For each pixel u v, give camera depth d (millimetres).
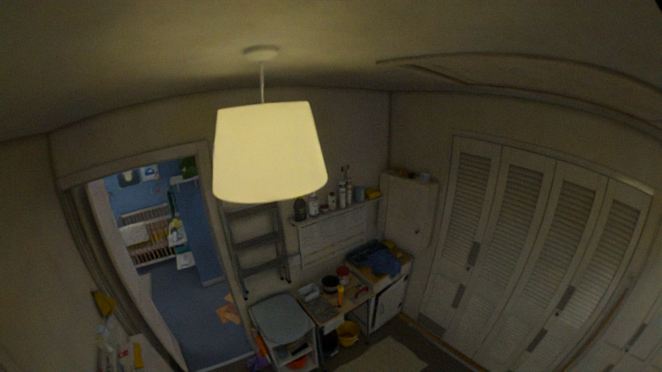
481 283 1534
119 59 280
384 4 247
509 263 1317
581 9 76
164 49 323
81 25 115
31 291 328
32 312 287
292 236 1775
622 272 491
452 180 1635
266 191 456
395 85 1428
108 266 1149
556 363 848
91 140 817
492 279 1446
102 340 688
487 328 1490
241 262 1582
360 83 1384
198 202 2557
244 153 443
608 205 620
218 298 2688
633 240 433
